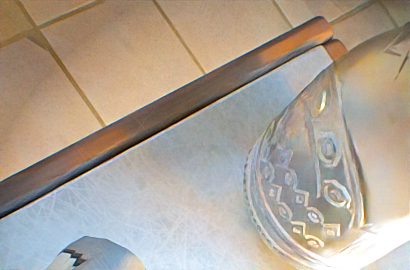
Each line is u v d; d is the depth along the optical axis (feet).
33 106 4.343
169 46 4.754
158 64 4.695
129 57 4.636
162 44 4.740
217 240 1.106
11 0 4.454
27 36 4.442
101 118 4.480
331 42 1.278
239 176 1.145
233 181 1.140
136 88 4.601
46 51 4.455
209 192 1.121
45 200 1.030
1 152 4.211
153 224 1.077
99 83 4.523
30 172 1.037
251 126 1.174
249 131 1.171
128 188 1.077
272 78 1.210
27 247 1.006
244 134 1.166
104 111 4.490
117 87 4.558
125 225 1.062
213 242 1.103
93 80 4.514
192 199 1.108
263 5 5.089
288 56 1.239
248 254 1.119
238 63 1.199
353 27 5.318
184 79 4.734
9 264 0.992
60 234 1.026
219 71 1.184
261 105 1.190
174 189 1.102
